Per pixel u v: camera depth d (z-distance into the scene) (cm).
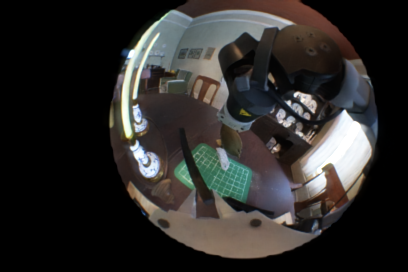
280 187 30.1
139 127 12.9
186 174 19.4
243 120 10.7
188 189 15.6
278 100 6.5
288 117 147.1
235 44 6.8
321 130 118.7
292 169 149.3
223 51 7.4
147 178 6.4
